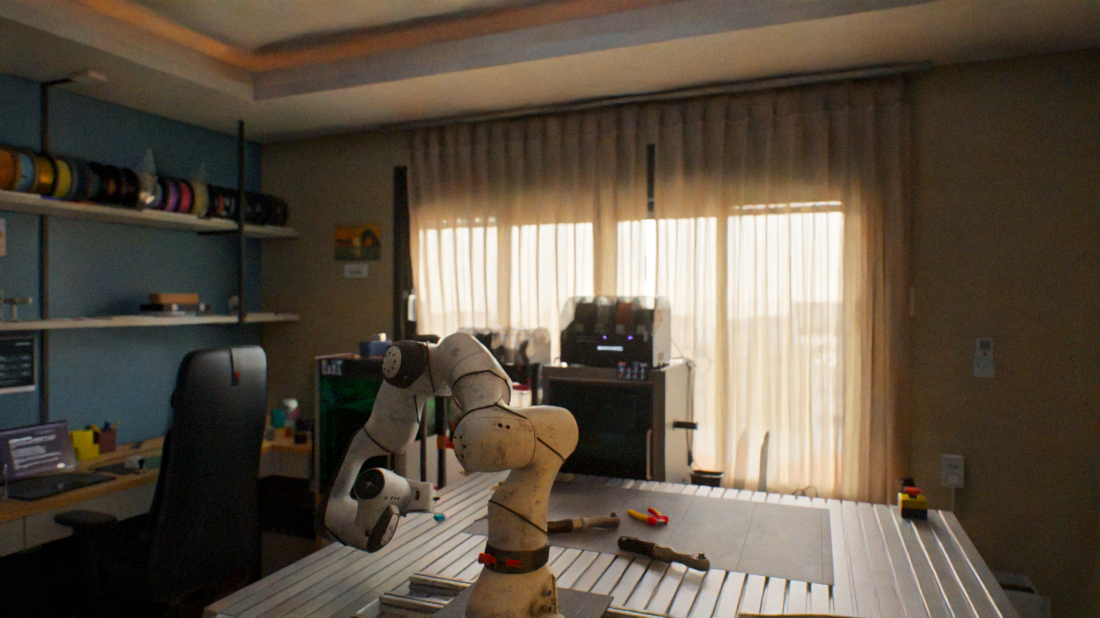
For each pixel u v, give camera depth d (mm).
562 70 2747
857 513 2063
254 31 2869
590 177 3196
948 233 2668
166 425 3485
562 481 2367
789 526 1903
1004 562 2602
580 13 2677
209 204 3432
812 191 2881
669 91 3018
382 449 1519
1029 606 2286
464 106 3263
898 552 1711
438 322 3524
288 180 3968
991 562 2618
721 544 1760
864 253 2736
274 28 2836
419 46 3029
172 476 2323
